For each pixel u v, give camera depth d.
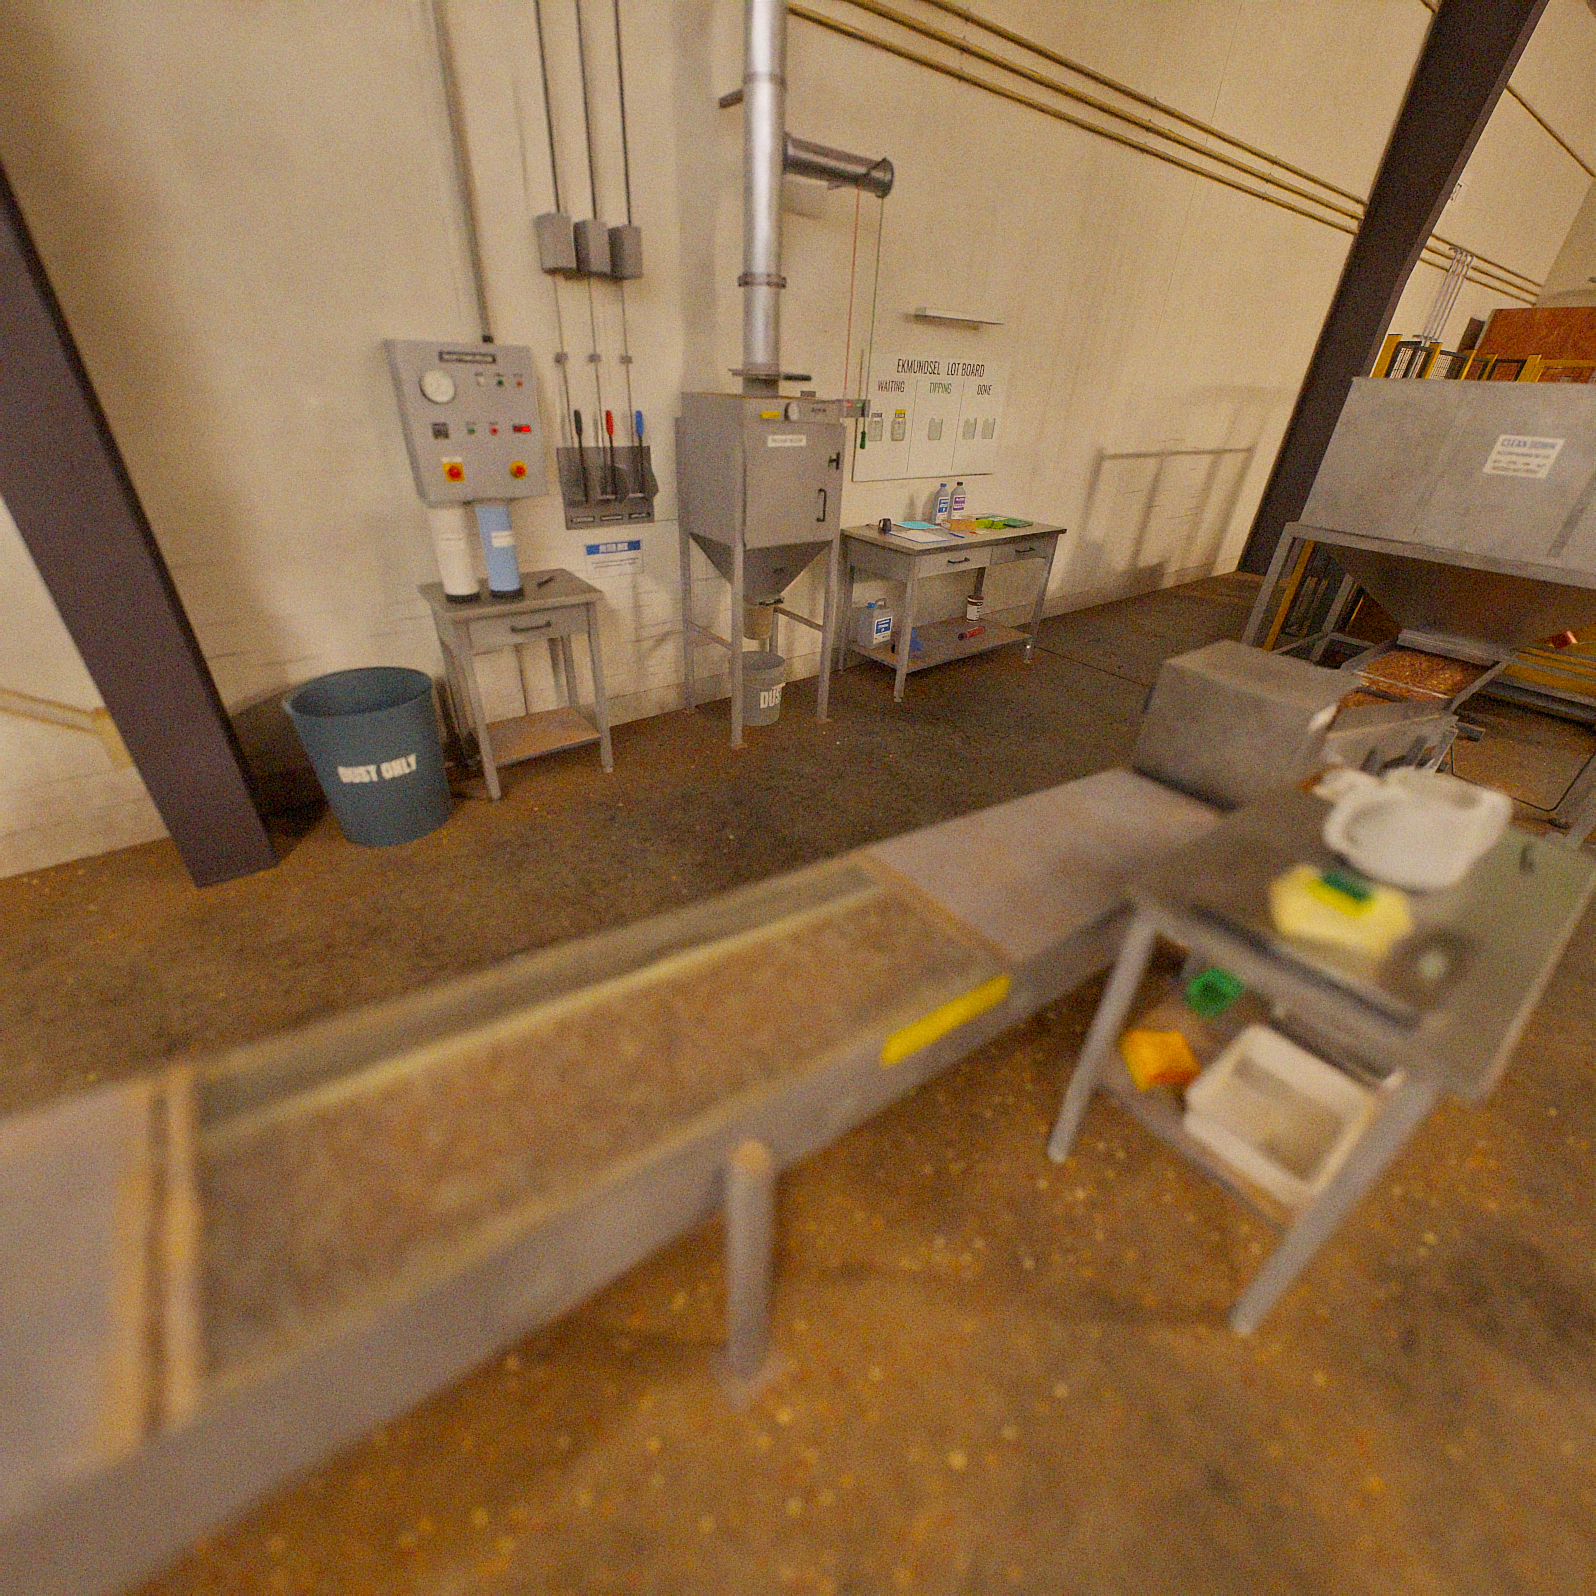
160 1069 1.864
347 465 2.579
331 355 2.422
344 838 2.778
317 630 2.743
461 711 3.128
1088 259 4.366
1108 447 5.315
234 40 2.006
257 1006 2.055
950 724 3.934
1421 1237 1.628
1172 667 2.210
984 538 4.005
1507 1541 1.199
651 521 3.365
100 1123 0.856
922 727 3.885
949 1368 1.375
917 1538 1.172
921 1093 1.900
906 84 3.218
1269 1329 1.455
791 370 3.481
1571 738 4.133
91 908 2.378
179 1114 0.876
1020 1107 1.876
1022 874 1.674
